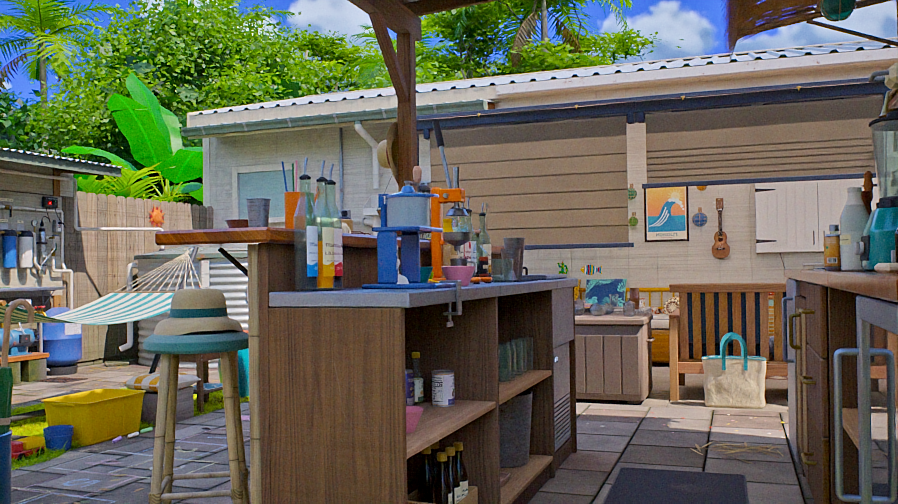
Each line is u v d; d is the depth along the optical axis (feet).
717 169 17.151
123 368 25.709
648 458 12.564
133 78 43.405
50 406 14.198
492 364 8.847
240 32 90.400
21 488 11.262
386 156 15.490
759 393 16.735
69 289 25.918
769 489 10.677
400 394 6.348
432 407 8.509
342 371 6.530
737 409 16.703
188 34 87.655
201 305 8.208
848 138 16.240
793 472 11.528
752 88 16.876
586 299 26.883
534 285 10.267
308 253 6.788
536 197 18.539
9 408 7.814
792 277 11.303
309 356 6.639
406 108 15.472
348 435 6.507
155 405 15.753
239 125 30.455
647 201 27.020
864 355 5.498
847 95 16.243
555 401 11.866
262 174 32.316
